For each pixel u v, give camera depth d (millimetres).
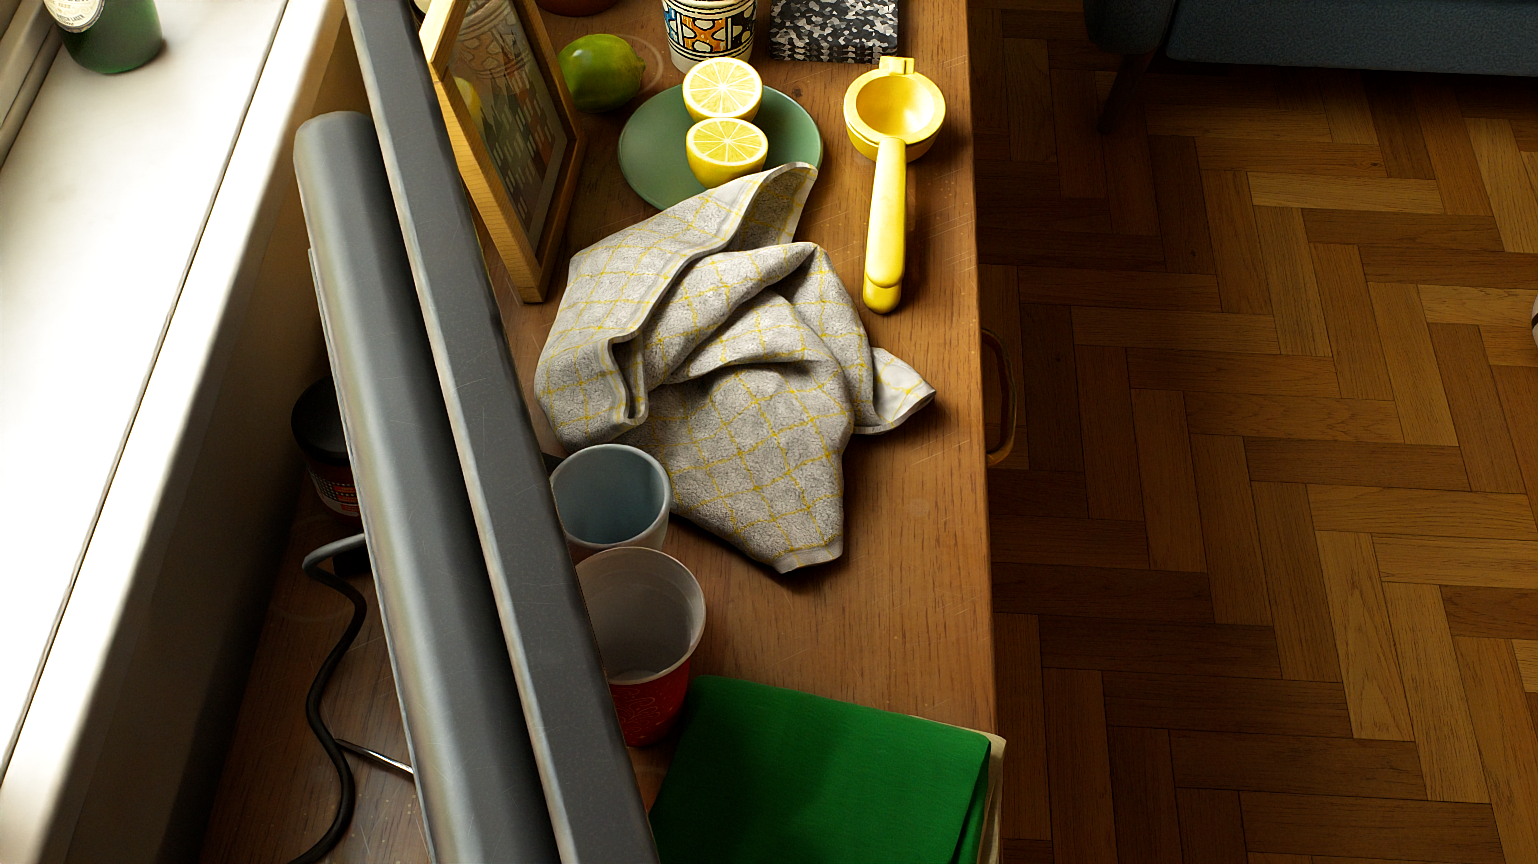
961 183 1108
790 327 963
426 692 488
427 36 882
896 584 910
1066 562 1852
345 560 905
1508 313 2096
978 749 810
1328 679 1764
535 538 363
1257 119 2318
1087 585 1833
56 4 854
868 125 1121
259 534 939
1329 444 1961
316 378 1035
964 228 1081
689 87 1095
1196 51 2102
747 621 894
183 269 810
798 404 941
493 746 476
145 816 790
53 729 655
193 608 840
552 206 1064
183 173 852
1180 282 2122
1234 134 2298
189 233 825
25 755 648
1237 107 2333
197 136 869
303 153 634
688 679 871
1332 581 1841
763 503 920
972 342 1020
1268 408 1994
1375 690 1756
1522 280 2132
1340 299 2107
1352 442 1963
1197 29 2072
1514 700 1751
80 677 669
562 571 358
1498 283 2128
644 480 856
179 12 933
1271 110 2330
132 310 793
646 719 807
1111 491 1914
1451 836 1655
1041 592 1827
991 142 2281
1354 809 1672
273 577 968
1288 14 2044
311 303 1017
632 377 933
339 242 601
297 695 862
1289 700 1748
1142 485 1920
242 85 895
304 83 903
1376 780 1691
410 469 536
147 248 818
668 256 984
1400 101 2346
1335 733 1724
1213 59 2112
